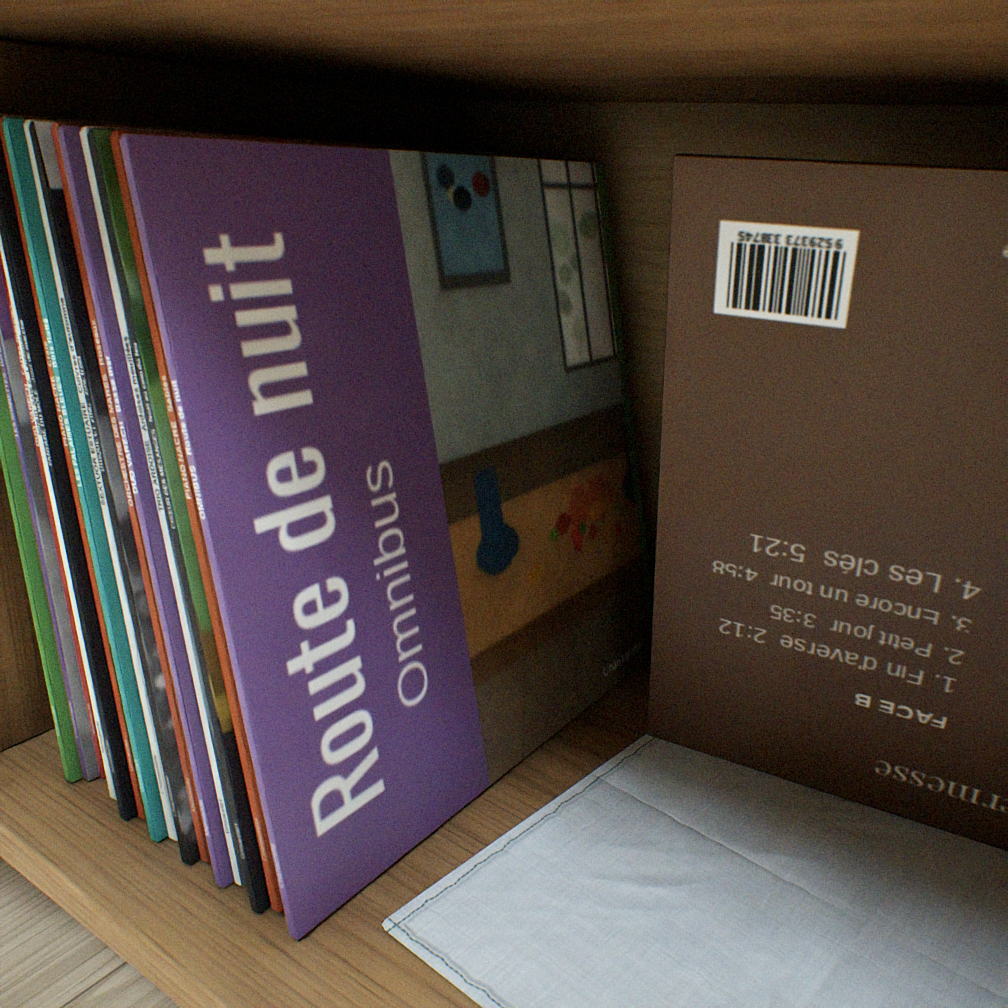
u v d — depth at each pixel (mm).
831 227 368
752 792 497
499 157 493
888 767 472
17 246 388
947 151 505
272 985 367
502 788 490
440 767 458
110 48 436
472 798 478
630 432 615
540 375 524
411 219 439
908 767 466
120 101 466
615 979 377
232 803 389
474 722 479
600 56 364
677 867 440
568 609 548
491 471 489
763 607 463
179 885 415
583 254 559
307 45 381
